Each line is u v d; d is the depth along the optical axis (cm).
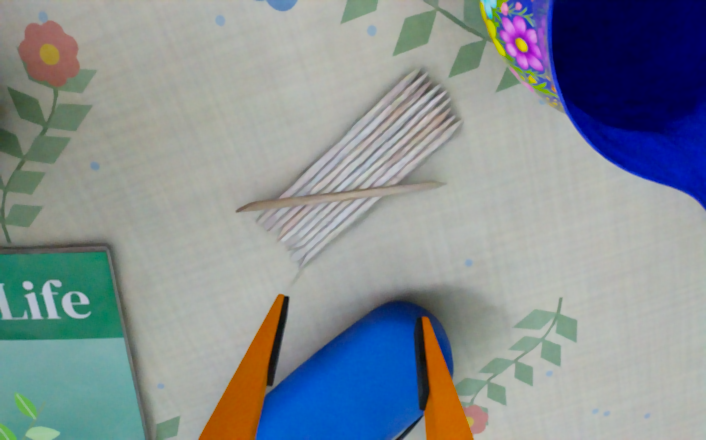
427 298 34.5
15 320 33.1
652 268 34.3
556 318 35.6
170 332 34.7
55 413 36.3
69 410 36.2
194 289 33.5
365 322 32.7
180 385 36.5
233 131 29.4
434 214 32.1
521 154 30.7
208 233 31.9
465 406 38.4
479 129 30.0
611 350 36.9
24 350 34.1
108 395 35.8
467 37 27.9
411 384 31.8
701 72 21.6
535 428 39.6
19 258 31.4
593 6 26.7
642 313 35.7
